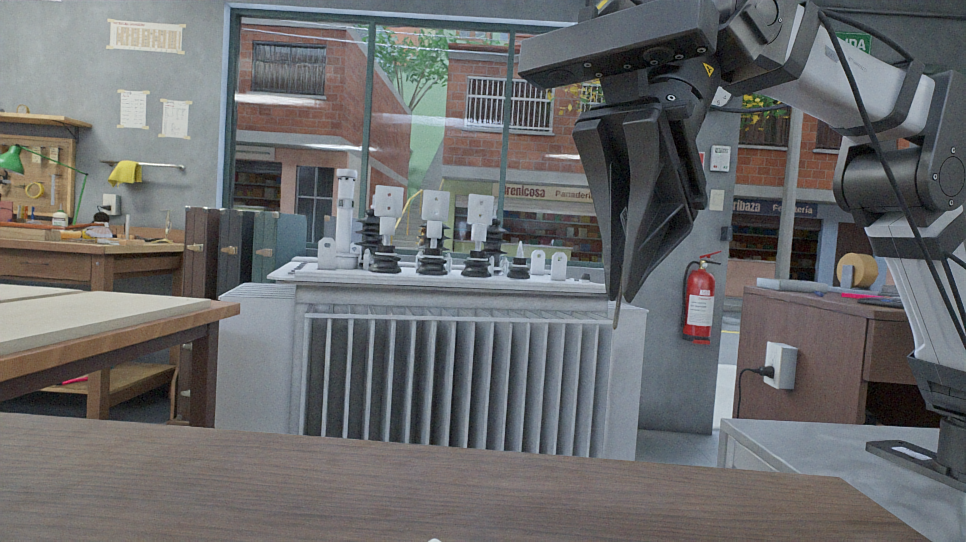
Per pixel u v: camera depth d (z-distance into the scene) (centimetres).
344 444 45.7
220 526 32.2
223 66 292.1
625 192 37.0
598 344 151.3
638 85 32.8
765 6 38.7
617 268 35.7
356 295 140.7
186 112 292.2
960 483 55.7
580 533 34.1
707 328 274.0
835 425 75.3
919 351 56.1
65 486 35.6
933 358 55.2
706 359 291.0
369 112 295.6
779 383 137.4
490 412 147.7
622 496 39.6
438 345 147.8
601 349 149.5
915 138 47.3
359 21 294.2
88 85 293.0
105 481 36.6
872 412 161.7
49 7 291.6
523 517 35.6
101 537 30.3
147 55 291.4
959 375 52.9
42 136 295.0
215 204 294.2
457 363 146.2
